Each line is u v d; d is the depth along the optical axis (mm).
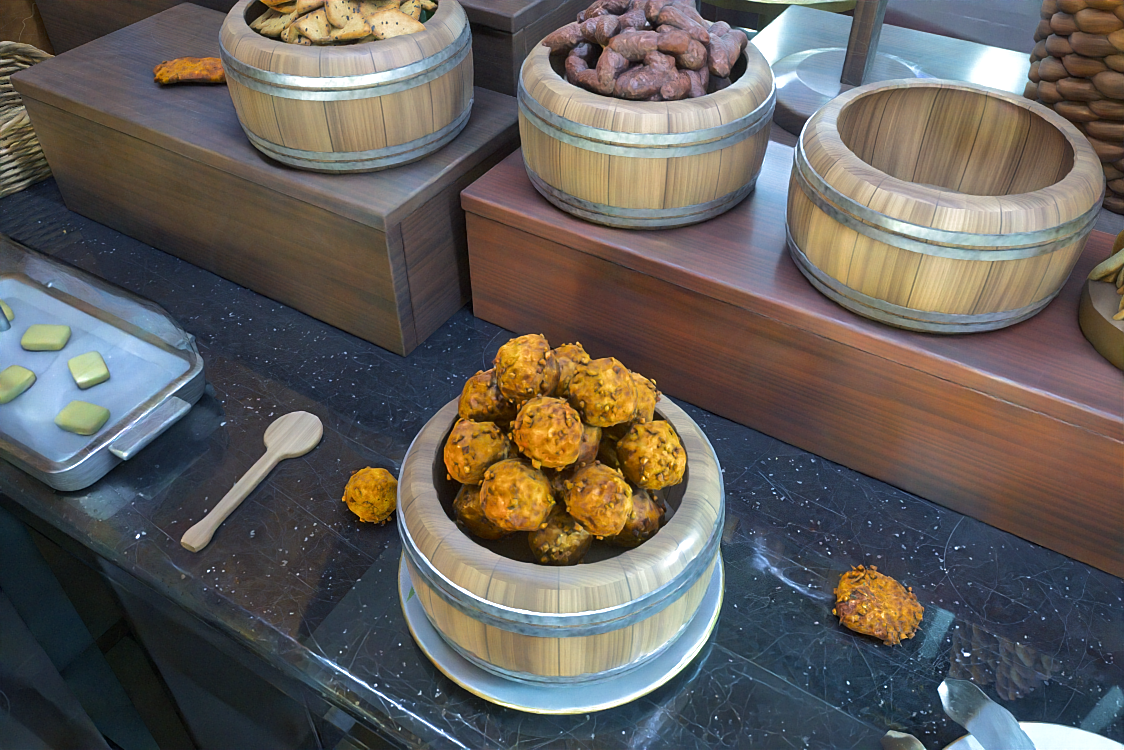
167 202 802
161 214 819
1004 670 547
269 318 786
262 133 688
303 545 614
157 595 758
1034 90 742
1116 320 554
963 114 653
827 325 598
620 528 472
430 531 490
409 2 684
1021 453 579
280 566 602
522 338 498
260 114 673
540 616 466
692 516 495
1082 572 598
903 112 660
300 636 564
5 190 919
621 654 496
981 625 569
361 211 666
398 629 568
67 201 898
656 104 615
